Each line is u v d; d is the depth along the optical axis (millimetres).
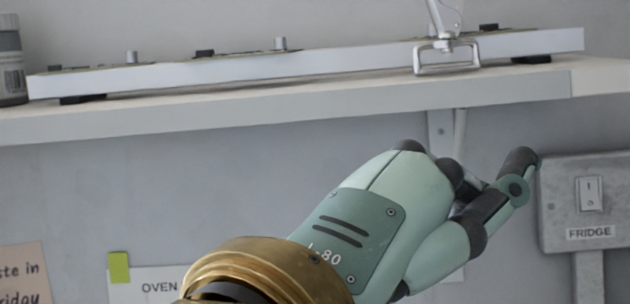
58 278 795
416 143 341
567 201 739
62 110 572
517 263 772
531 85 529
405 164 327
